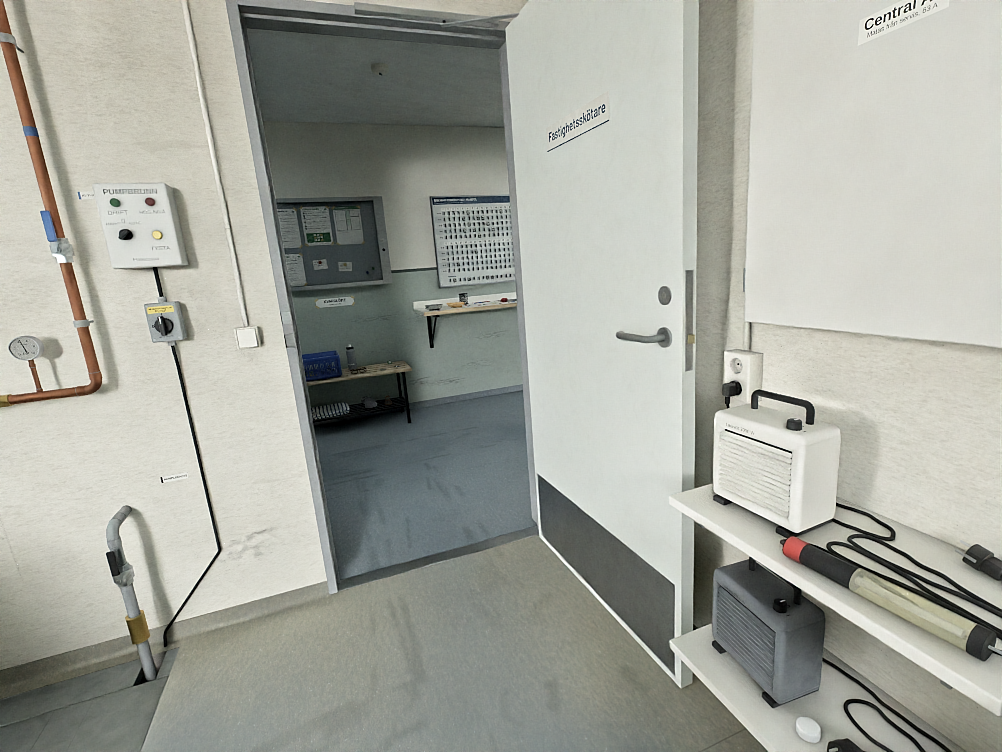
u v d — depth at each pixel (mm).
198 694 1511
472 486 2795
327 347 4086
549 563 2032
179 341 1606
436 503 2625
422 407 4464
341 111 3563
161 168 1508
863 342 938
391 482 2928
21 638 1593
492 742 1290
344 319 4095
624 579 1591
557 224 1644
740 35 1092
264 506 1794
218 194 1561
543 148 1653
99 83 1421
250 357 1690
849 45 773
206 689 1527
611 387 1492
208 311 1620
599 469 1634
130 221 1432
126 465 1614
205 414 1671
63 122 1407
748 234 1004
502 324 4613
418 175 4106
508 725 1334
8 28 1276
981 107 636
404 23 1692
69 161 1427
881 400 923
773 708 979
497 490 2722
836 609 739
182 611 1756
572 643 1601
